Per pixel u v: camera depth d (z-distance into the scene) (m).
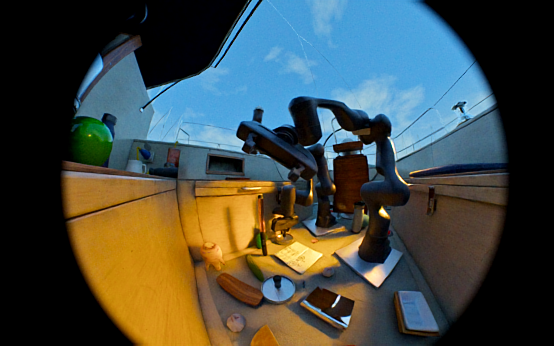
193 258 0.215
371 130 0.304
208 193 0.328
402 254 0.154
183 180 0.253
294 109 0.249
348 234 0.538
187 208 0.256
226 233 0.381
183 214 0.237
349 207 0.762
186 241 0.218
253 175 1.084
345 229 0.623
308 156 0.235
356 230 0.521
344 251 0.358
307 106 0.234
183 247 0.168
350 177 0.774
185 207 0.249
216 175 0.759
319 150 0.647
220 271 0.227
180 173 0.491
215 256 0.223
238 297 0.121
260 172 1.166
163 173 0.194
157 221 0.073
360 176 0.707
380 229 0.235
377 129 0.271
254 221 0.518
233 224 0.418
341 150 0.820
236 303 0.109
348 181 0.786
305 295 0.163
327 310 0.085
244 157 1.018
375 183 0.304
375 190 0.289
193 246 0.236
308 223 0.816
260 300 0.127
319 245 0.481
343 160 0.821
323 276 0.241
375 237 0.242
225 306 0.086
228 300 0.111
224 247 0.354
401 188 0.177
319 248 0.450
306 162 0.195
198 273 0.167
